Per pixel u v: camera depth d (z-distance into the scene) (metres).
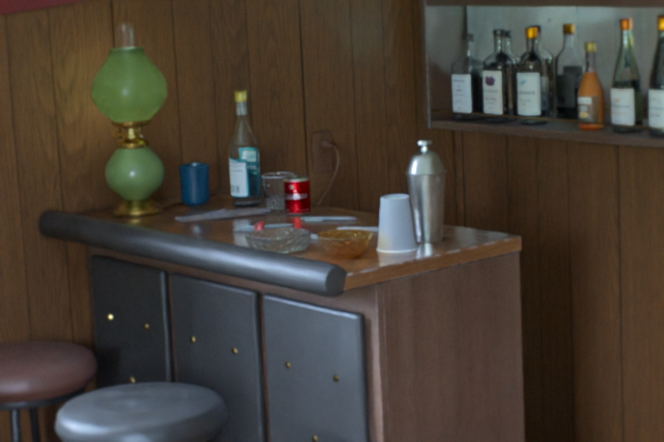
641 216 4.577
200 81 4.478
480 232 3.760
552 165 4.804
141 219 4.148
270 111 4.639
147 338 4.102
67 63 4.212
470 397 3.648
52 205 4.226
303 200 4.090
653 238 4.556
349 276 3.389
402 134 4.963
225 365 3.860
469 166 5.067
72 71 4.224
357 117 4.844
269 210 4.156
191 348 3.959
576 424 4.882
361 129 4.858
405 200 3.574
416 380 3.539
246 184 4.239
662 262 4.544
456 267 3.580
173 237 3.780
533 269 4.923
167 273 4.031
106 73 4.123
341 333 3.513
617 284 4.680
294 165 4.713
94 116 4.278
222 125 4.539
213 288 3.852
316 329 3.577
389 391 3.492
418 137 5.005
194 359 3.956
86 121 4.265
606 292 4.716
